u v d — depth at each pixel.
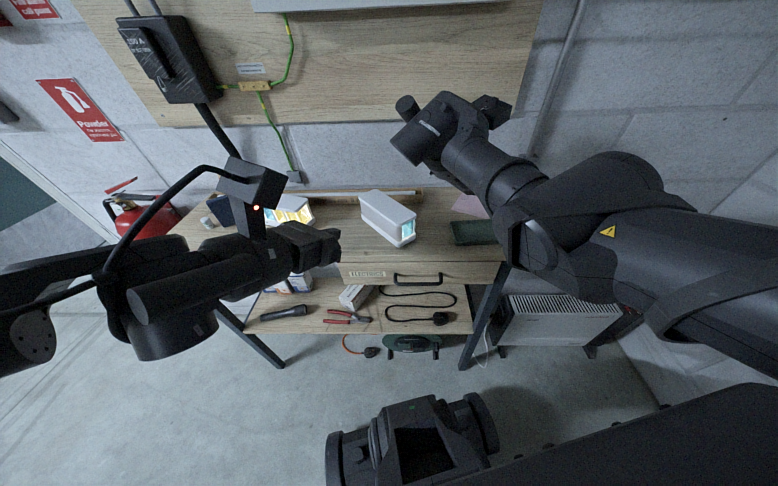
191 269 0.249
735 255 0.142
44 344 0.210
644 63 0.570
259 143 0.722
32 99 0.649
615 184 0.215
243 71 0.579
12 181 1.538
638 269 0.176
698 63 0.568
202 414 1.092
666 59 0.564
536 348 1.253
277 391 1.150
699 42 0.541
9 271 0.185
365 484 0.788
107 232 0.998
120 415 1.101
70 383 1.209
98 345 1.351
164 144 0.729
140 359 0.231
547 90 0.600
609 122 0.662
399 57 0.555
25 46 0.569
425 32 0.523
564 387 1.119
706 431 0.064
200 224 0.703
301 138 0.709
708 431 0.064
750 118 0.648
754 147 0.702
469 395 0.981
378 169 0.774
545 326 1.071
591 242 0.205
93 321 1.464
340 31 0.525
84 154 0.757
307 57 0.558
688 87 0.602
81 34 0.552
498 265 0.601
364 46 0.542
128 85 0.622
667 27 0.525
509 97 0.608
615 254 0.189
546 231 0.204
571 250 0.212
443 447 0.474
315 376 1.192
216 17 0.513
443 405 0.589
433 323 0.923
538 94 0.618
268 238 0.320
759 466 0.055
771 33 0.529
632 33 0.533
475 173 0.317
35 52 0.577
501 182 0.288
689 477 0.055
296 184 0.819
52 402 1.150
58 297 0.187
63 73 0.606
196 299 0.221
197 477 0.940
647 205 0.195
